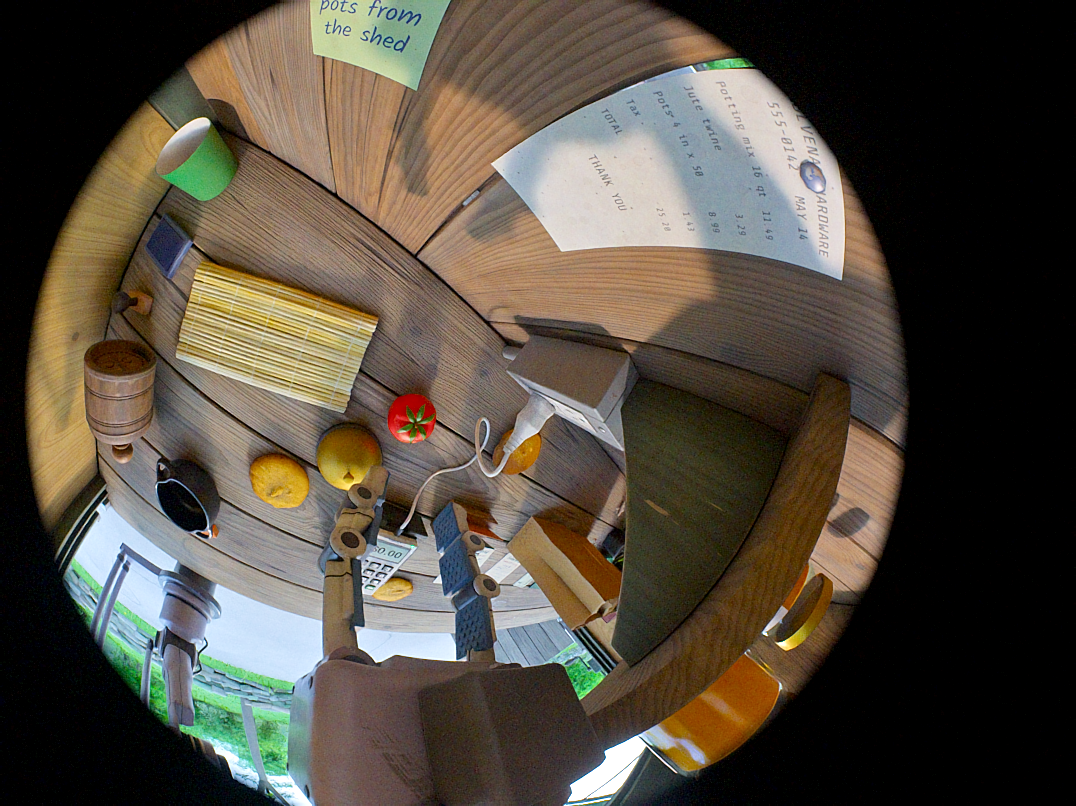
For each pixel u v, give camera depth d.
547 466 0.449
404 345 0.287
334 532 0.080
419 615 0.482
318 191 0.186
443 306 0.289
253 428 0.242
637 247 0.077
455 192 0.117
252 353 0.213
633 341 0.141
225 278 0.170
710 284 0.061
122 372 0.082
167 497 0.168
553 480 0.471
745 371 0.074
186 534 0.213
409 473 0.344
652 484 0.120
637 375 0.162
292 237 0.196
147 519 0.165
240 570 0.273
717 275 0.055
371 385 0.287
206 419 0.208
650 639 0.067
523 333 0.272
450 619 0.540
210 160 0.074
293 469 0.265
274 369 0.229
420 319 0.284
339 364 0.256
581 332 0.184
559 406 0.216
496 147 0.071
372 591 0.316
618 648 0.075
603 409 0.156
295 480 0.268
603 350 0.170
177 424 0.187
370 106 0.064
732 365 0.081
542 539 0.438
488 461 0.390
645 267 0.083
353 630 0.053
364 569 0.295
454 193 0.119
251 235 0.173
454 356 0.315
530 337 0.252
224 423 0.221
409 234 0.212
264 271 0.196
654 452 0.129
